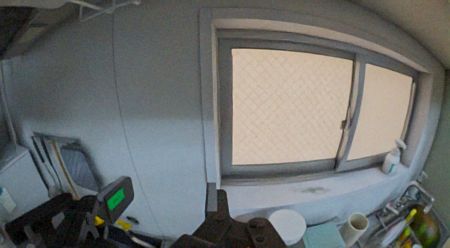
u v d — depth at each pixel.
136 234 0.446
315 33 0.279
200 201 0.368
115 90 0.283
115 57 0.261
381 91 0.354
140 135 0.313
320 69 0.377
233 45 0.363
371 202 0.392
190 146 0.317
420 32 0.136
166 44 0.254
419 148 0.314
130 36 0.248
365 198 0.379
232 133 0.421
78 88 0.282
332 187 0.394
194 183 0.349
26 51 0.237
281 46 0.358
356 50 0.311
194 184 0.350
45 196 0.393
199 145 0.315
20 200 0.216
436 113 0.256
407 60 0.233
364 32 0.219
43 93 0.287
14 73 0.260
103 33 0.244
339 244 0.276
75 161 0.322
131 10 0.231
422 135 0.288
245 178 0.478
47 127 0.326
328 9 0.218
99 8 0.124
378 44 0.222
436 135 0.279
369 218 0.397
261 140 0.449
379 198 0.389
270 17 0.230
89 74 0.272
